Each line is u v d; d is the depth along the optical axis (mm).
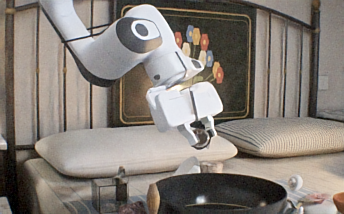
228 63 2216
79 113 1940
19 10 1714
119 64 880
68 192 1331
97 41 891
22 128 1828
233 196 1211
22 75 1805
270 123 1961
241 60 2251
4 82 1772
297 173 1609
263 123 1965
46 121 1874
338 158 1872
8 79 1717
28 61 1810
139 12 926
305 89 2552
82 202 1219
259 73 2379
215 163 1316
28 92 1824
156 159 1522
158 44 897
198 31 2116
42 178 1485
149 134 1610
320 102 2623
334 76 2659
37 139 1812
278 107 2468
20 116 1819
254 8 2257
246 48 2258
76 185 1409
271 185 1137
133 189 1382
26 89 1819
